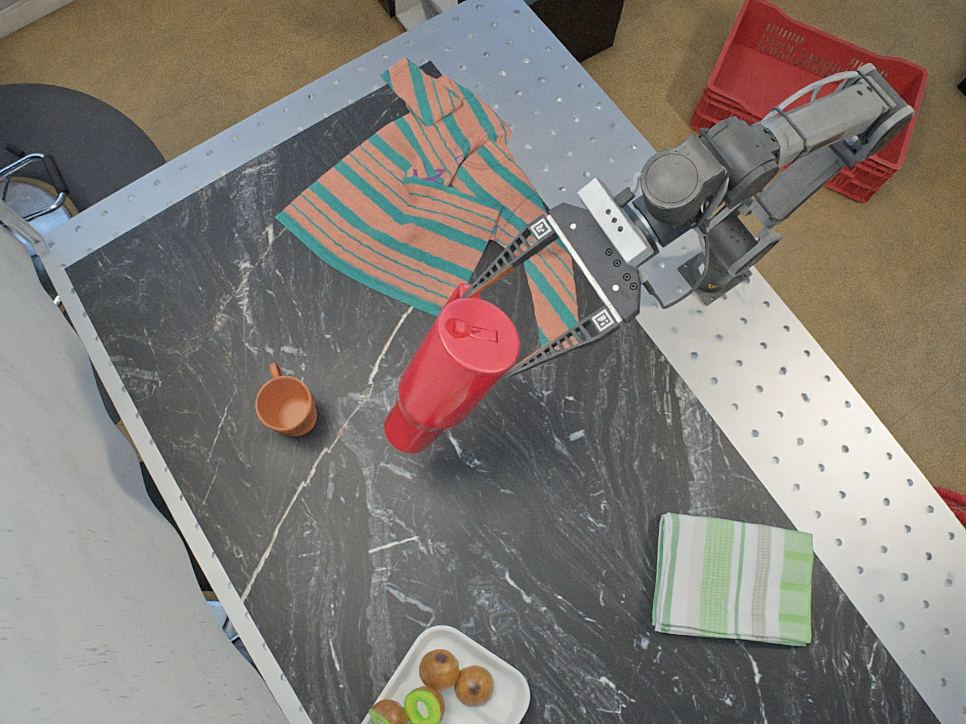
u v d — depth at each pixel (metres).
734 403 1.168
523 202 1.268
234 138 1.321
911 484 1.129
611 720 1.021
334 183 1.279
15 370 0.903
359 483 1.124
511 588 1.077
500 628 1.060
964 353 2.104
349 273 1.227
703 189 0.703
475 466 1.132
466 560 1.090
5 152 2.295
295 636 1.055
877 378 2.080
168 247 1.244
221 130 2.328
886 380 2.078
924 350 2.106
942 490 1.953
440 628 1.033
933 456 2.010
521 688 1.016
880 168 2.080
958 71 2.417
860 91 0.846
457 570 1.085
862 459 1.138
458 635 1.031
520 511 1.112
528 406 1.161
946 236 2.221
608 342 1.194
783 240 2.213
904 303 2.152
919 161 2.303
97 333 1.197
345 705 1.027
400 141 1.291
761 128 0.760
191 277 1.227
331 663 1.044
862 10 2.492
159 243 1.247
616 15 2.284
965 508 1.964
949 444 2.020
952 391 2.068
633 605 1.070
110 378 1.176
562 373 1.178
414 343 1.193
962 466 2.001
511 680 1.032
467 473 1.129
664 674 1.040
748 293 1.223
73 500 0.833
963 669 1.038
